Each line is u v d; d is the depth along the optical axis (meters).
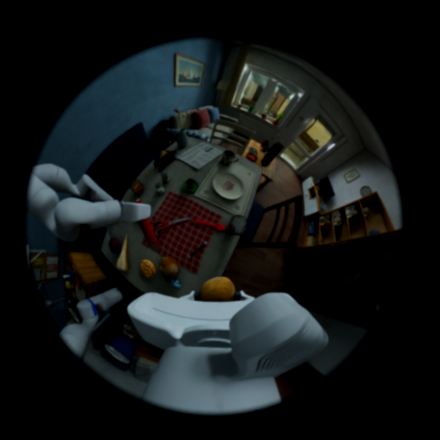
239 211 0.568
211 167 0.608
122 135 0.400
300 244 1.535
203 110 0.860
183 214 0.514
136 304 0.062
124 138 0.446
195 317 0.072
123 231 0.429
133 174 0.813
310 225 1.509
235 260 1.255
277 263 1.353
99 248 0.566
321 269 1.620
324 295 1.518
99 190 0.276
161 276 0.429
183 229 0.499
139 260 0.421
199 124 1.046
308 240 1.441
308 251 0.974
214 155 0.626
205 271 0.475
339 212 0.728
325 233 1.148
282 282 1.302
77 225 0.059
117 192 0.738
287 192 1.736
